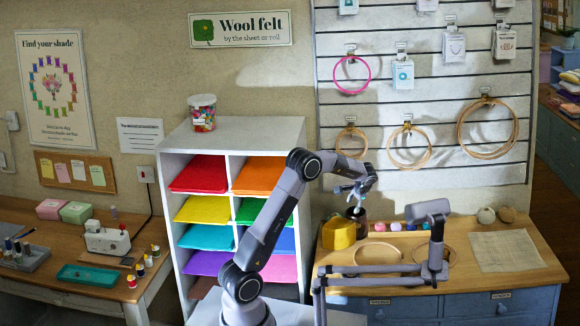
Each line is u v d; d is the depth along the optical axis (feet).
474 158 5.255
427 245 4.822
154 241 5.206
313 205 5.607
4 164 6.114
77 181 5.969
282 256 5.049
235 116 5.582
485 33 5.116
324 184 5.501
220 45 5.513
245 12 5.440
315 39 5.354
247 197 5.076
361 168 4.019
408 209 2.779
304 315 3.989
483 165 5.282
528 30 5.051
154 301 6.065
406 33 5.223
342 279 2.764
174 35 5.616
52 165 6.000
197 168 5.115
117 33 5.710
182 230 4.959
